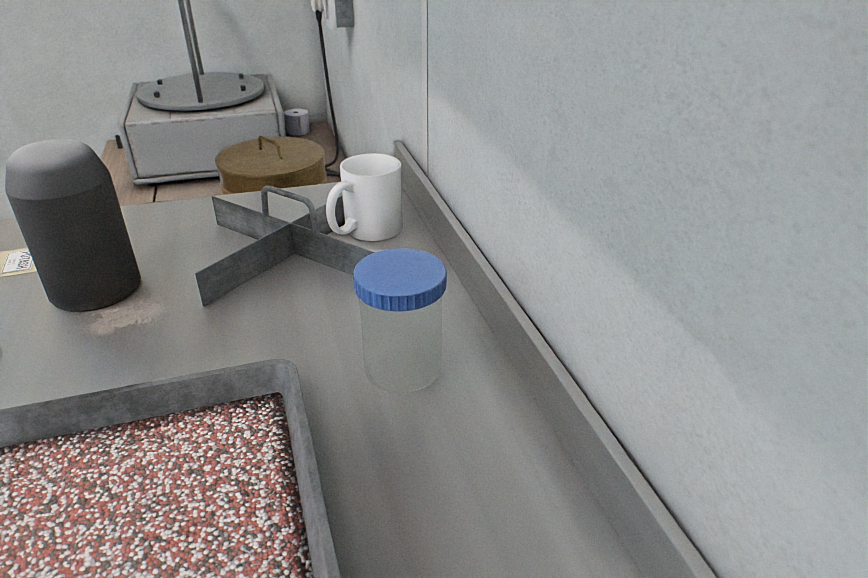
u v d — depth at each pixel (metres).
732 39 0.314
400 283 0.561
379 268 0.582
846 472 0.288
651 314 0.420
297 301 0.745
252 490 0.497
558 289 0.551
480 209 0.716
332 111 1.435
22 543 0.455
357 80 1.349
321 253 0.807
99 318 0.714
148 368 0.642
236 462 0.522
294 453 0.527
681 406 0.403
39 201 0.646
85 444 0.535
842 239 0.271
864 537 0.284
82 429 0.552
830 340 0.285
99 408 0.552
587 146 0.466
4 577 0.437
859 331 0.270
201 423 0.557
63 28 1.641
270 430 0.551
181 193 1.476
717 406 0.369
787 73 0.285
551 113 0.513
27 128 1.739
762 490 0.343
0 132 1.725
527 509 0.501
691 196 0.362
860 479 0.282
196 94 1.519
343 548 0.471
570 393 0.526
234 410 0.573
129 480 0.504
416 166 0.936
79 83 1.718
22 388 0.616
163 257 0.829
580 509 0.501
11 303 0.738
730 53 0.316
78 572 0.439
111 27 1.671
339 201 0.884
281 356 0.659
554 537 0.480
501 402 0.603
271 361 0.589
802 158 0.285
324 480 0.524
